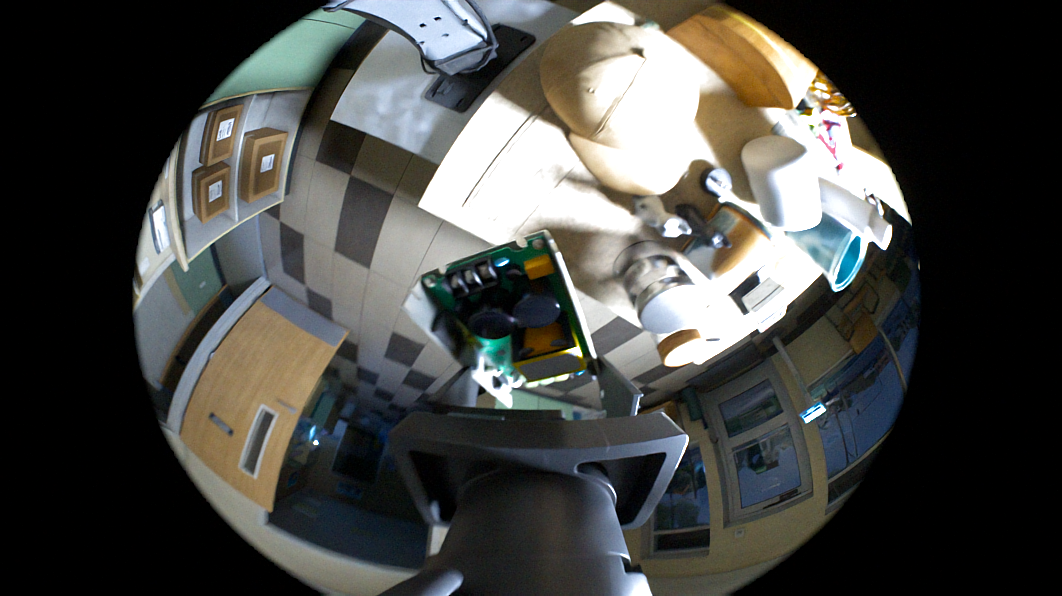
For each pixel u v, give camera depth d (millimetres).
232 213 483
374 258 1250
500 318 112
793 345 1502
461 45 92
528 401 2137
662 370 2006
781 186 158
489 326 115
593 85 130
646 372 2028
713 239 222
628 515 63
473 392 140
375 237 1146
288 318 1429
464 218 342
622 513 66
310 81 314
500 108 221
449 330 128
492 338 121
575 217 331
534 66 172
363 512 3589
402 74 187
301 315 1542
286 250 1188
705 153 229
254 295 1242
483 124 238
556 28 133
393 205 1013
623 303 450
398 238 1153
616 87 125
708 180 241
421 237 1150
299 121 503
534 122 233
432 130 272
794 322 1468
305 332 1491
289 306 1490
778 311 331
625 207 312
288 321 1417
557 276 128
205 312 1078
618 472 71
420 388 2566
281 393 1044
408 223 1089
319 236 1124
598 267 392
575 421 74
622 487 71
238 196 520
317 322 1626
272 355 1152
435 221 1083
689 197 286
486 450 59
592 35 82
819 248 190
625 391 99
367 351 2055
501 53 171
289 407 996
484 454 59
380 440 6894
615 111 152
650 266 298
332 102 538
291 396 1095
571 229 346
